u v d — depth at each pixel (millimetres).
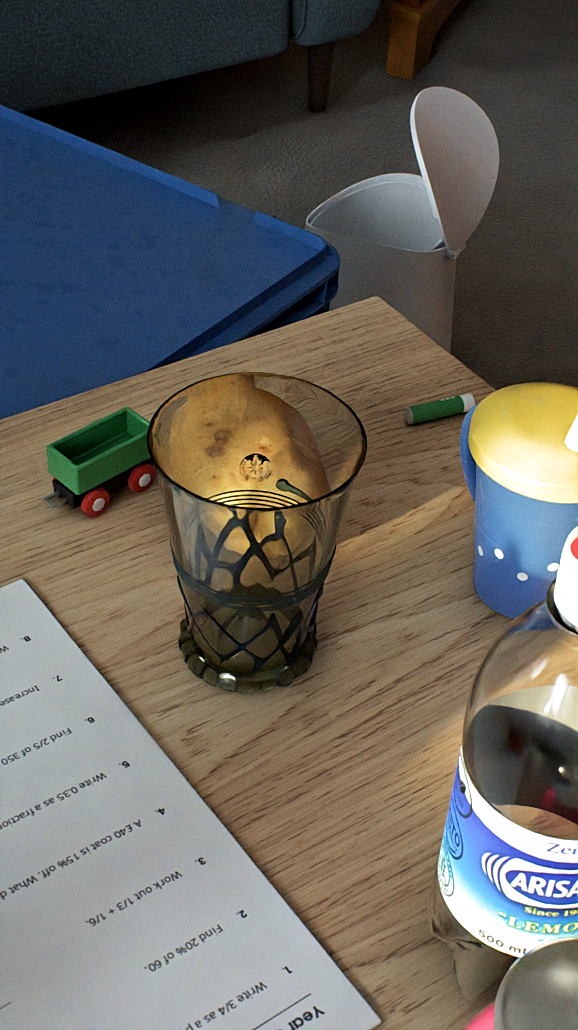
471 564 764
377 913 599
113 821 624
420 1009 567
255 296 1154
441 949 587
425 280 1507
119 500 789
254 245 1237
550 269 1846
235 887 602
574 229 1927
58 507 782
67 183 1303
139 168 1318
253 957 578
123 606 727
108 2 1797
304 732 670
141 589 737
